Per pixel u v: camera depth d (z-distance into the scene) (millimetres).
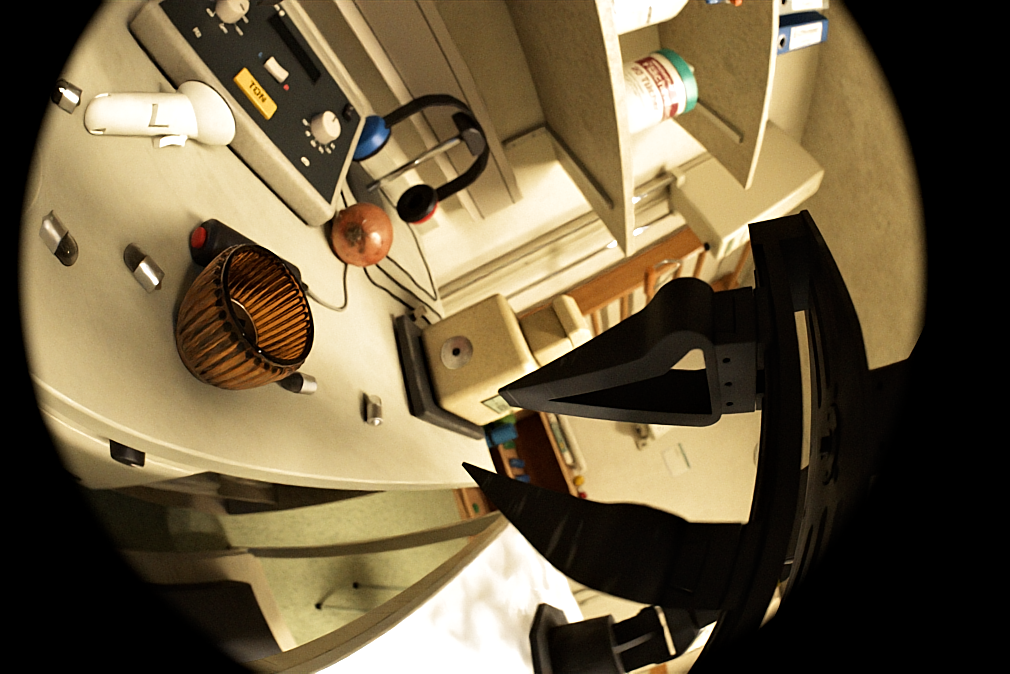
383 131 509
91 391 87
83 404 79
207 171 239
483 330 457
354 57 538
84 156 111
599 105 437
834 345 56
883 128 539
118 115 126
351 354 351
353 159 537
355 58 541
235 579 514
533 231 1048
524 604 294
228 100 242
